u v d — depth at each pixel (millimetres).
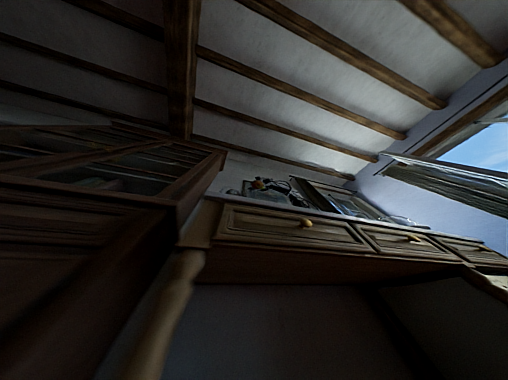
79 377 233
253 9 1125
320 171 2345
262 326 439
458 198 1267
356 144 2104
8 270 173
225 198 326
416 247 408
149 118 1715
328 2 1128
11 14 1107
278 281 509
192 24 1082
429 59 1415
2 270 171
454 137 1531
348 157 2277
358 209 2028
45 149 738
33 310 155
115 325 298
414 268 440
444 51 1375
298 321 480
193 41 1176
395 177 1804
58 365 177
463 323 410
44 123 1352
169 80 1304
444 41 1323
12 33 1178
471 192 1201
